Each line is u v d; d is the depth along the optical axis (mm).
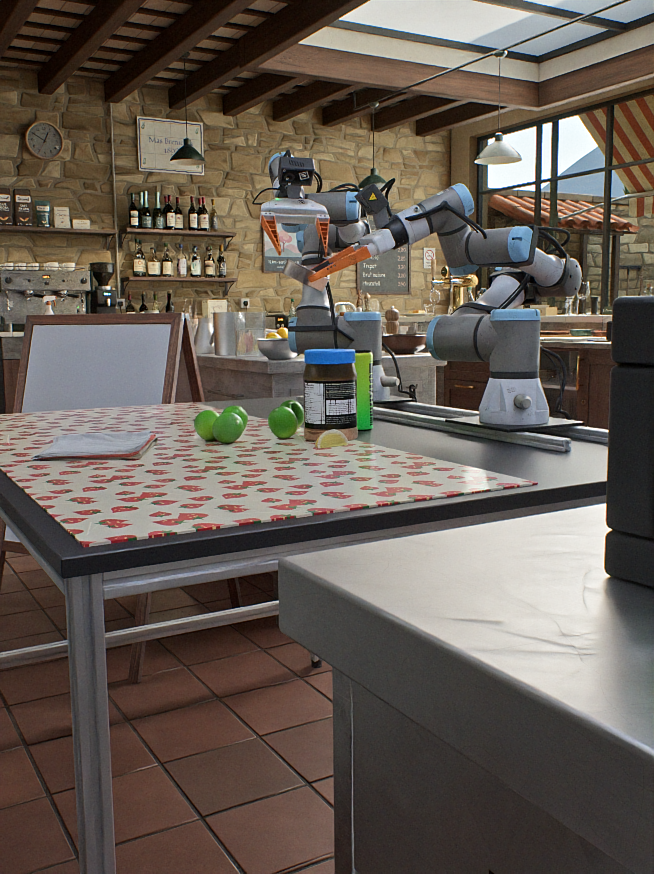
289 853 1660
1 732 2160
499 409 1579
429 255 9082
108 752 876
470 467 1262
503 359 1565
